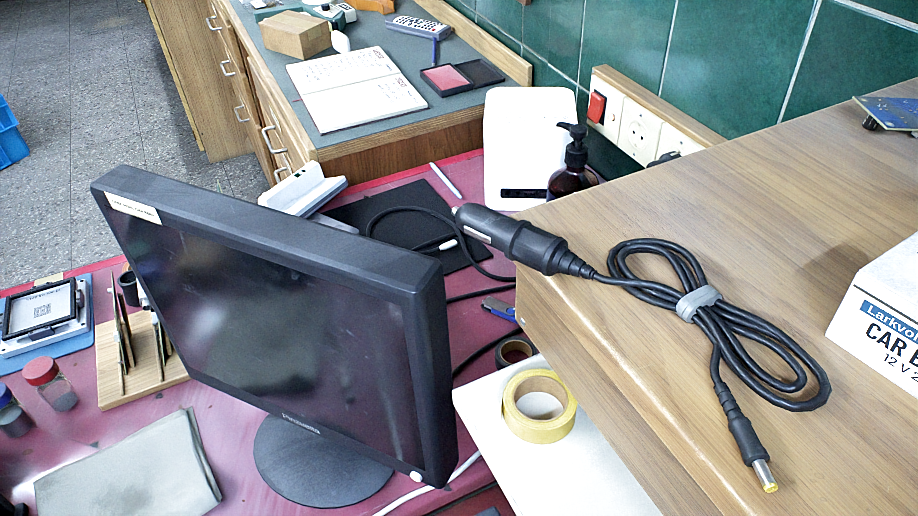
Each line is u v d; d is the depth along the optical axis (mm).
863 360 299
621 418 345
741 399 286
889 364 288
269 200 985
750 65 736
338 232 474
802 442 269
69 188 2574
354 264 446
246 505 667
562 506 411
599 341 318
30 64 3540
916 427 272
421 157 1210
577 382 384
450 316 862
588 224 386
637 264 357
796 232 373
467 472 686
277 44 1397
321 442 701
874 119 447
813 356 303
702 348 310
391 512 655
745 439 261
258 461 700
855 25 607
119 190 529
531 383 472
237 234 480
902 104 450
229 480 690
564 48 1081
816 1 637
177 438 724
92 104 3136
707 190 408
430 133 1186
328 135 1127
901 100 455
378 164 1175
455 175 1121
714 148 445
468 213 366
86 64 3509
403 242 981
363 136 1123
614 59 965
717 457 265
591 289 344
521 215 396
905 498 249
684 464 281
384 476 680
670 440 285
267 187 2523
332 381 557
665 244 358
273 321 537
